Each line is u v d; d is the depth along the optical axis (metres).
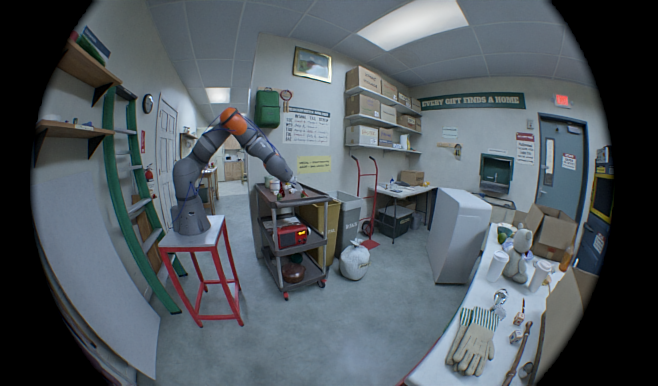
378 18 1.075
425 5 0.706
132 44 0.388
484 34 0.667
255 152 0.900
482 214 1.003
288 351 0.719
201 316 0.732
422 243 2.104
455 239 1.134
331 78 1.898
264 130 1.619
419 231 2.499
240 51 1.646
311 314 1.072
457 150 2.162
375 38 1.438
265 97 1.426
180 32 0.861
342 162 2.194
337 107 2.017
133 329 0.264
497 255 0.384
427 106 2.506
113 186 0.489
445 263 1.188
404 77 2.349
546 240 0.287
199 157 0.801
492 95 1.402
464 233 1.092
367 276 1.541
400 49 1.564
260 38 1.347
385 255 1.907
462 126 2.013
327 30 1.379
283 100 1.657
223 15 0.889
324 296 1.281
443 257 1.246
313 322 0.992
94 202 0.332
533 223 0.447
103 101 0.330
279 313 1.054
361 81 1.795
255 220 1.721
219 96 3.215
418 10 0.804
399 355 0.630
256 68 1.427
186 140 2.756
